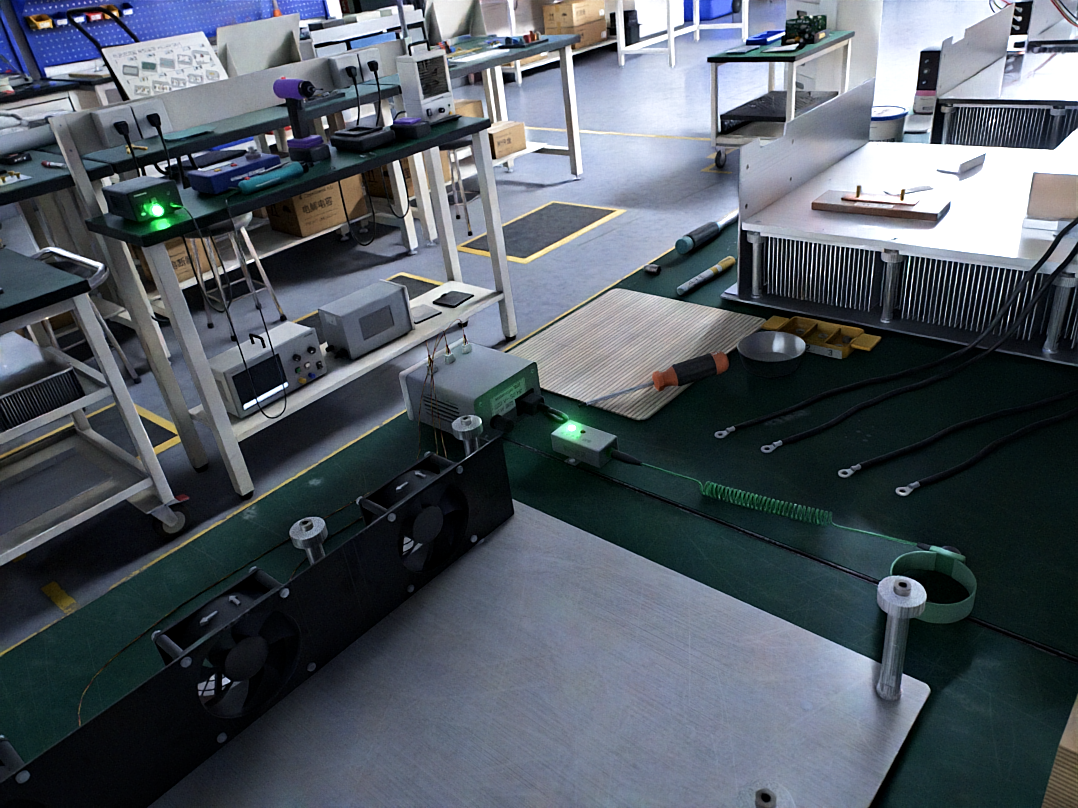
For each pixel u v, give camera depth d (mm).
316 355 2500
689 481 870
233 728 638
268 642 652
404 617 731
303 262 4141
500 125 4788
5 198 2650
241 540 874
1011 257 962
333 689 670
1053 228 1011
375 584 714
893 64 6614
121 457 2221
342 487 938
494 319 3257
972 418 908
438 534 804
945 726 588
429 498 757
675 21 9584
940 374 983
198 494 2421
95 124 2098
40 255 2166
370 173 4260
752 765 568
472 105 5088
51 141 3341
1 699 720
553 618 708
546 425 1001
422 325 2794
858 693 608
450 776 588
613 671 651
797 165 1265
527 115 6668
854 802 537
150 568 852
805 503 816
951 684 617
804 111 4437
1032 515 764
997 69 1810
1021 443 859
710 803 548
